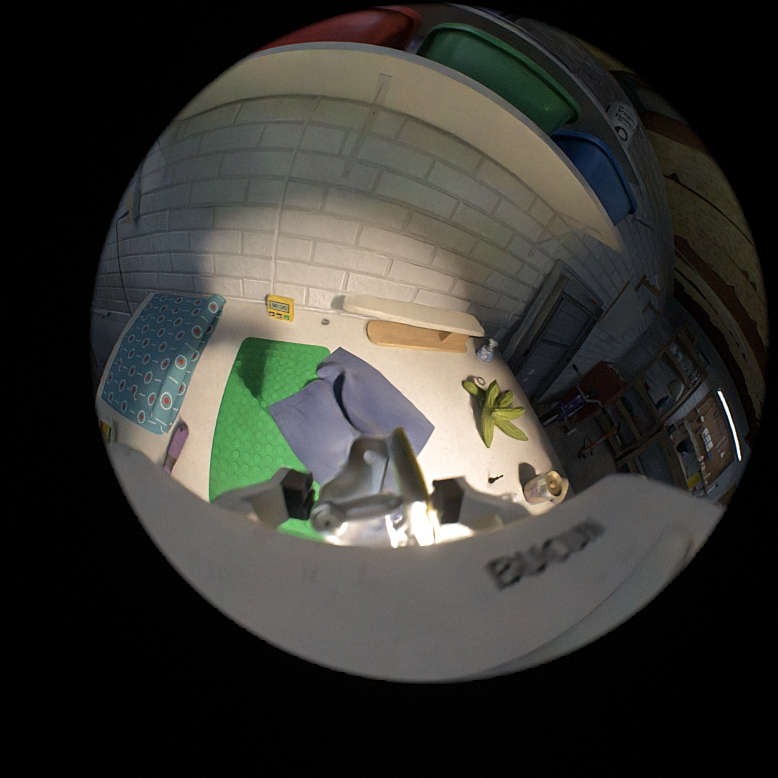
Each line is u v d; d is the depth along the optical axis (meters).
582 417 1.900
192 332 0.277
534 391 1.276
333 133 0.274
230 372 0.325
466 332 0.683
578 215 0.429
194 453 0.170
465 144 0.369
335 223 0.447
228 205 0.284
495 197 0.495
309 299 0.578
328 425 0.363
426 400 0.537
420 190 0.445
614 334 1.394
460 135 0.329
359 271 0.573
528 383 1.185
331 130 0.266
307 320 0.551
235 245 0.367
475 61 0.088
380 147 0.336
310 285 0.552
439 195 0.465
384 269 0.588
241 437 0.258
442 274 0.653
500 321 0.893
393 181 0.411
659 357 1.746
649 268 0.925
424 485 0.086
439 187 0.452
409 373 0.582
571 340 1.076
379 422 0.431
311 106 0.195
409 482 0.085
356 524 0.067
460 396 0.598
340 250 0.505
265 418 0.312
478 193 0.479
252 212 0.333
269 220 0.371
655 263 0.903
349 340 0.572
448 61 0.092
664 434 1.273
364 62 0.077
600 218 0.327
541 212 0.549
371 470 0.084
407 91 0.169
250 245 0.390
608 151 0.185
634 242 0.720
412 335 0.690
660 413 1.611
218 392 0.282
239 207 0.304
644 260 0.846
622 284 0.961
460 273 0.666
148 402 0.125
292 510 0.051
